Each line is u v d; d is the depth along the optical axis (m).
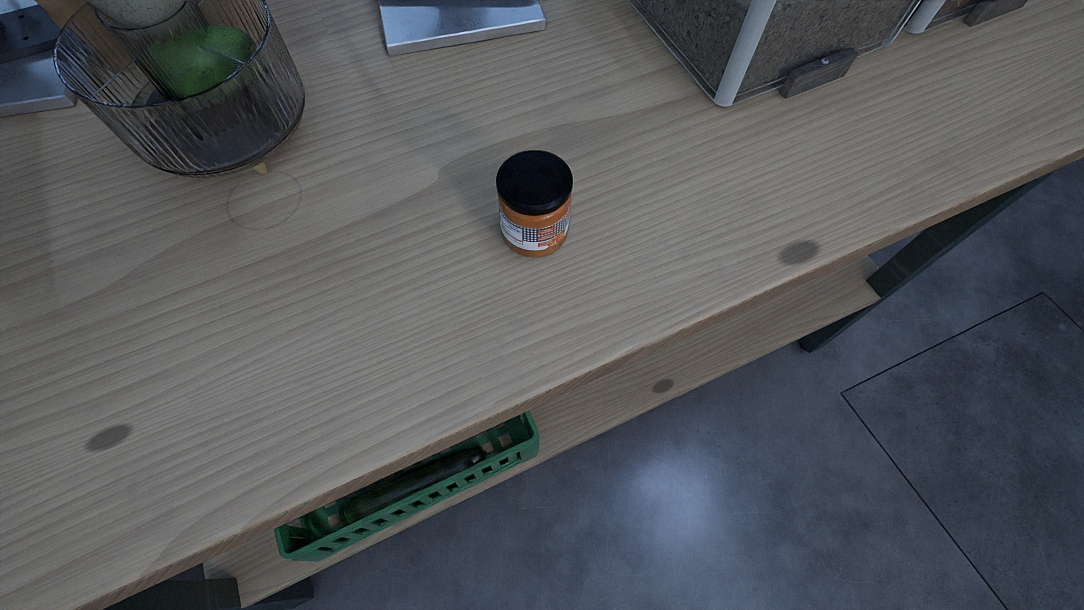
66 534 0.406
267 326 0.480
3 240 0.522
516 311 0.484
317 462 0.427
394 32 0.629
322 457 0.428
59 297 0.494
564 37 0.646
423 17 0.640
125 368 0.463
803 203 0.535
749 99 0.599
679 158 0.562
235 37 0.488
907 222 0.524
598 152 0.567
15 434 0.439
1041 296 1.424
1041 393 1.308
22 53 0.607
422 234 0.522
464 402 0.447
